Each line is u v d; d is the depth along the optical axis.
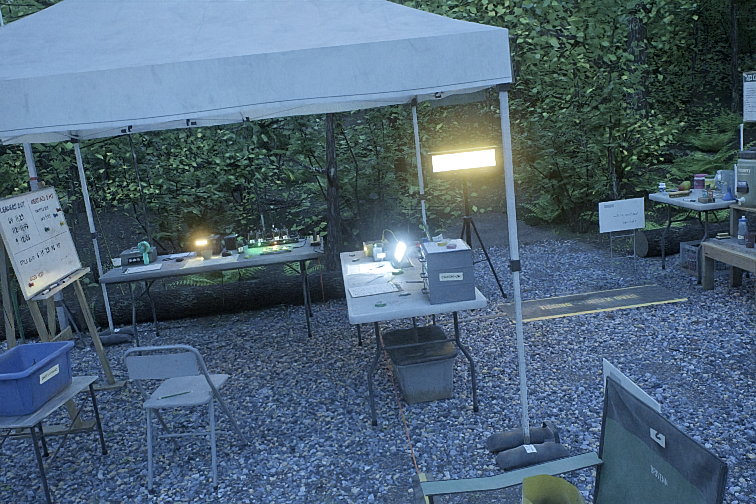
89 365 5.552
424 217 6.171
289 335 5.744
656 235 6.997
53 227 4.618
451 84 2.984
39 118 2.856
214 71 2.888
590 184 8.283
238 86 2.905
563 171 8.513
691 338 4.694
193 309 6.620
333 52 2.918
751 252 5.123
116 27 3.361
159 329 6.348
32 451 4.049
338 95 2.952
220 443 3.894
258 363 5.172
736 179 5.840
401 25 3.116
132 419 4.371
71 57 3.065
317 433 3.893
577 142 11.263
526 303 5.911
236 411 4.309
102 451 3.895
